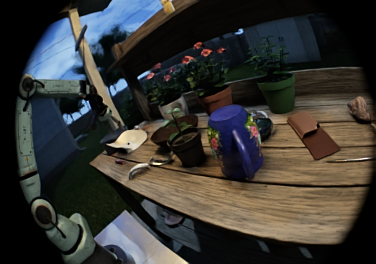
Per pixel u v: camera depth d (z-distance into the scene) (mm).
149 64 859
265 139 387
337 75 373
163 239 1119
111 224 545
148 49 797
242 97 672
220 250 709
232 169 308
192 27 596
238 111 276
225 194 292
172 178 404
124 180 488
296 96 518
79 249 231
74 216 349
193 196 321
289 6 341
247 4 421
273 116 466
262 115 479
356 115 249
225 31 538
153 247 401
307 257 444
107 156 783
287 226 180
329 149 247
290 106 436
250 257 603
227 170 319
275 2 360
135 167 478
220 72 533
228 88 533
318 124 318
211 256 693
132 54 782
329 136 275
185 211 291
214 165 384
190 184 358
